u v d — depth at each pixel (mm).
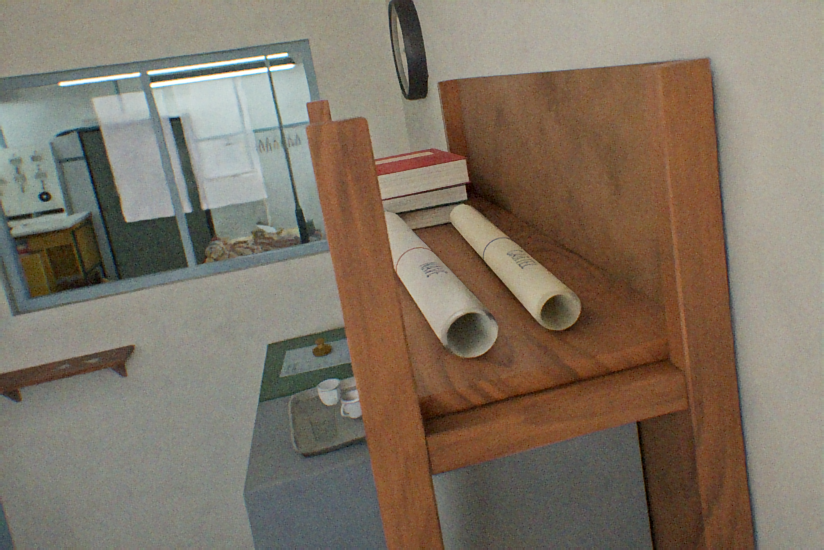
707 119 557
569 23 837
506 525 785
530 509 789
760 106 517
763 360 578
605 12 737
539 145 983
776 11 483
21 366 2344
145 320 2402
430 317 678
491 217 1201
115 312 2377
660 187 573
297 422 1857
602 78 734
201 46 2297
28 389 2361
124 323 2389
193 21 2280
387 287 523
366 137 501
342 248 510
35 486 2418
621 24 707
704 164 563
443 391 583
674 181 559
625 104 692
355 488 1631
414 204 1184
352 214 508
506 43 1103
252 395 2525
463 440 561
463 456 564
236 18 2306
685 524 754
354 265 514
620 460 805
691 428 606
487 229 947
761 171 530
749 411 615
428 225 1200
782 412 567
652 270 705
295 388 2073
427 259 819
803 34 462
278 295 2485
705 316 586
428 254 847
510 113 1095
